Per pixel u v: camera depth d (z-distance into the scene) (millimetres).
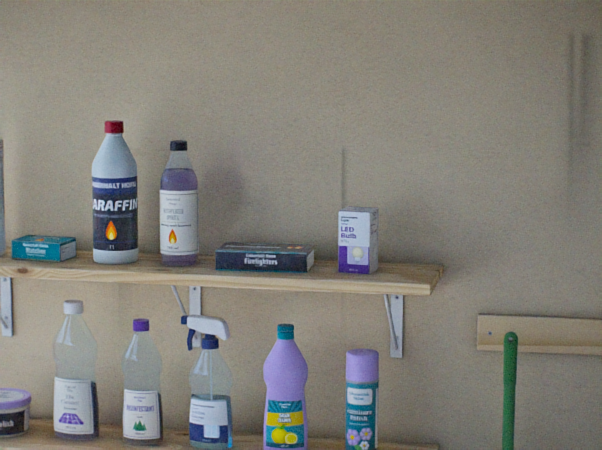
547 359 3001
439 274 2945
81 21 3089
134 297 3148
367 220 2881
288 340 2962
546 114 2937
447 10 2946
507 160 2963
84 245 3153
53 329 3192
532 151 2952
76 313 3037
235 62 3040
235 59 3039
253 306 3101
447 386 3047
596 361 2983
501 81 2945
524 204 2969
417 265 2988
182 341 3141
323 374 3093
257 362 3116
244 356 3120
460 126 2972
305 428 2990
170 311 3137
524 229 2975
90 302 3168
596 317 2971
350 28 2986
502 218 2981
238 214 3081
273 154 3050
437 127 2981
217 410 2999
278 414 2976
